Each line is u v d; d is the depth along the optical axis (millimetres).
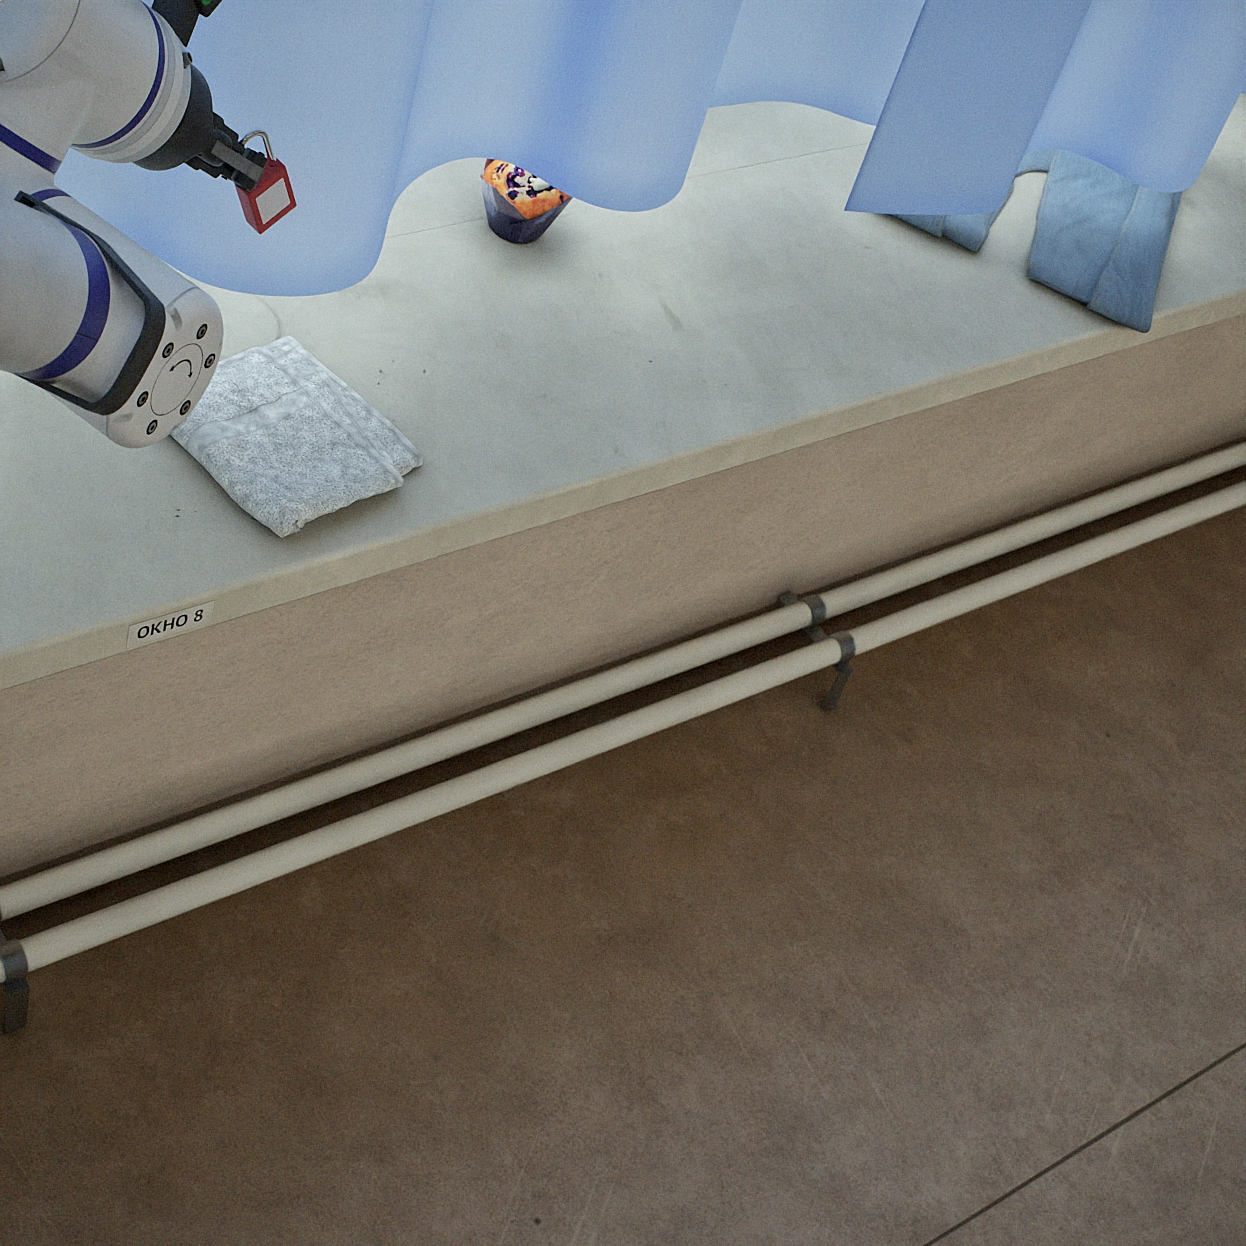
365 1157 2169
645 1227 2205
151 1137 2116
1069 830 2762
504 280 1890
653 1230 2205
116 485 1593
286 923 2332
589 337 1869
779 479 2597
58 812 2186
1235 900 2760
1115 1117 2469
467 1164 2196
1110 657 3013
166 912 2188
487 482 1709
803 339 1955
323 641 2260
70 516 1559
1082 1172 2404
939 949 2567
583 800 2568
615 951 2432
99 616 1504
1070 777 2828
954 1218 2316
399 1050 2265
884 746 2770
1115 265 2162
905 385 1952
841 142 2204
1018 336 2056
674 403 1841
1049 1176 2388
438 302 1844
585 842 2526
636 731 2536
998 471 2939
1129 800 2830
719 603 2722
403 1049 2267
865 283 2043
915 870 2641
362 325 1795
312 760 2407
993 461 2909
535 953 2399
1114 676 2988
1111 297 2111
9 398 1622
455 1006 2322
